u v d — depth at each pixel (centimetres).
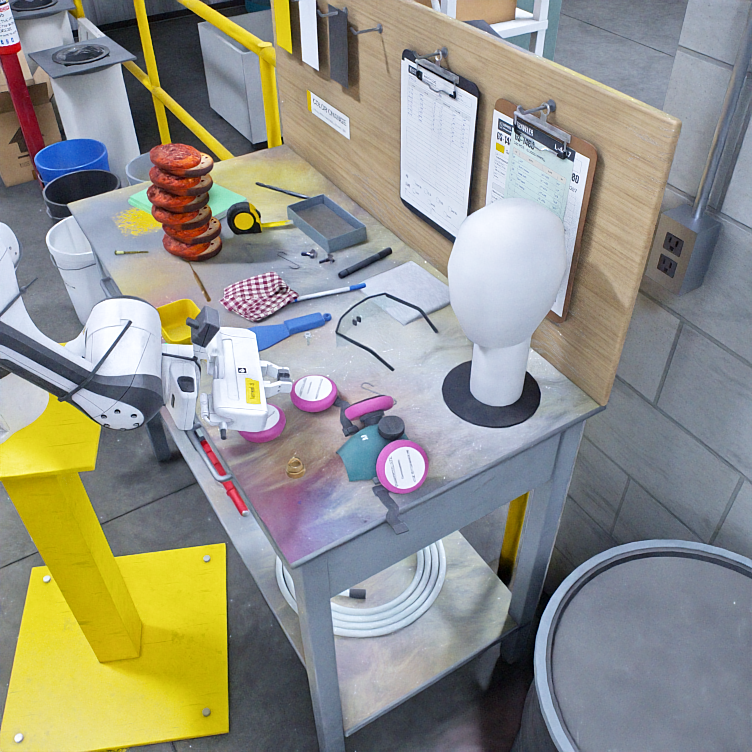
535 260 103.3
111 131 338.9
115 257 161.3
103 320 96.0
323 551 105.5
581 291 119.6
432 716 176.7
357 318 141.9
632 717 104.8
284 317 145.1
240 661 187.3
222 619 194.5
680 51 106.7
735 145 104.8
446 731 174.0
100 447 241.7
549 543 153.2
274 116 224.4
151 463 236.5
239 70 374.1
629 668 110.2
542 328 132.1
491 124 123.6
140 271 157.2
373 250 162.4
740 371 118.6
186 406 102.5
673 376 131.8
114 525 218.7
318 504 111.4
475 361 123.0
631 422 146.0
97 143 329.3
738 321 115.4
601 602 118.5
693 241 110.5
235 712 177.7
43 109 361.5
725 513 132.7
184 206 150.0
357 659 166.6
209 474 206.9
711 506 135.1
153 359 96.2
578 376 128.2
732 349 118.4
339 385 130.6
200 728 173.5
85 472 233.9
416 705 178.7
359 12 145.5
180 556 209.1
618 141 101.6
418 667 165.0
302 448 119.8
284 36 172.6
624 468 153.1
